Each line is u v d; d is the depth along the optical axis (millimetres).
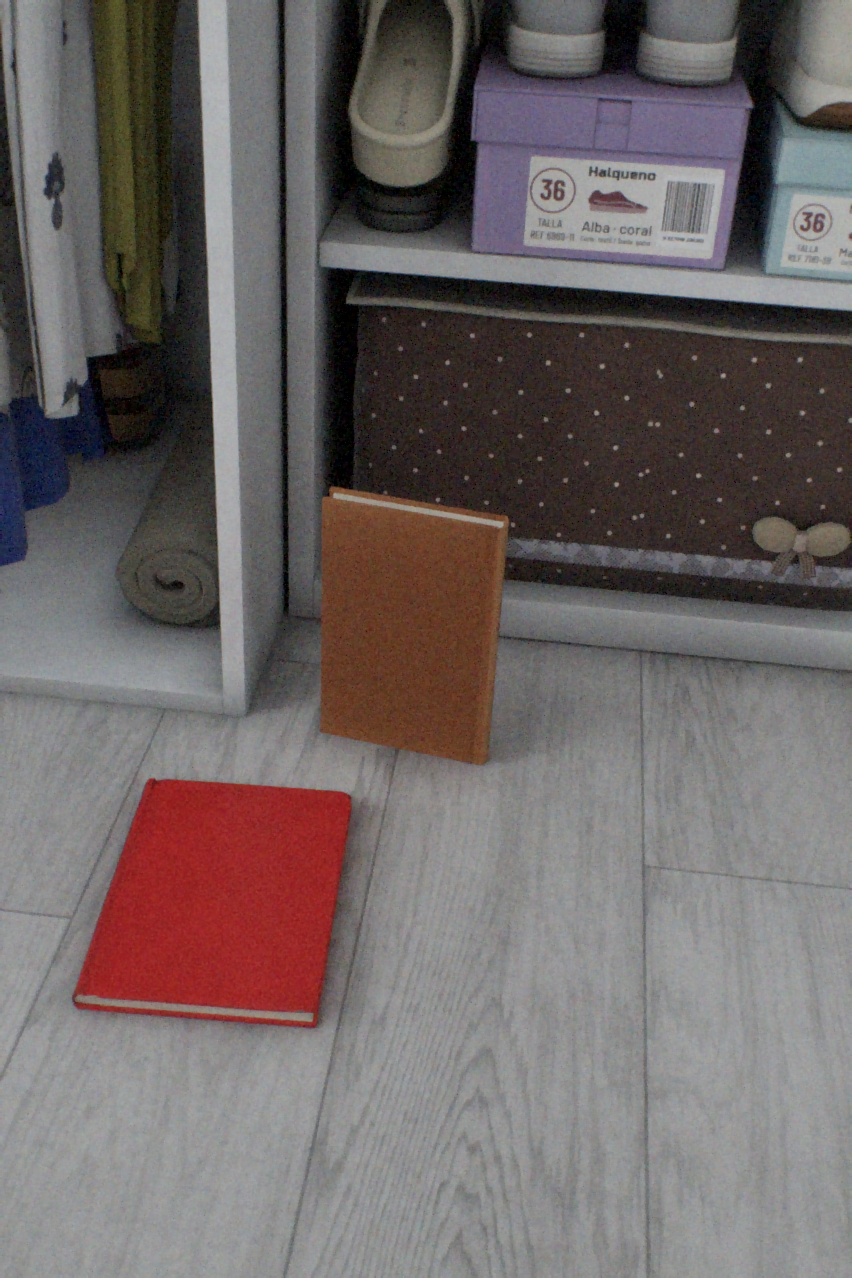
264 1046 922
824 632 1281
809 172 1092
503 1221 826
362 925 1014
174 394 1671
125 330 1242
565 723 1218
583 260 1150
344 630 1134
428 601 1099
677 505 1257
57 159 1034
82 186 1114
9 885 1031
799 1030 953
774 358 1178
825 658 1295
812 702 1259
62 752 1157
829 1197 849
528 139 1099
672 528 1268
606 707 1240
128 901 1001
